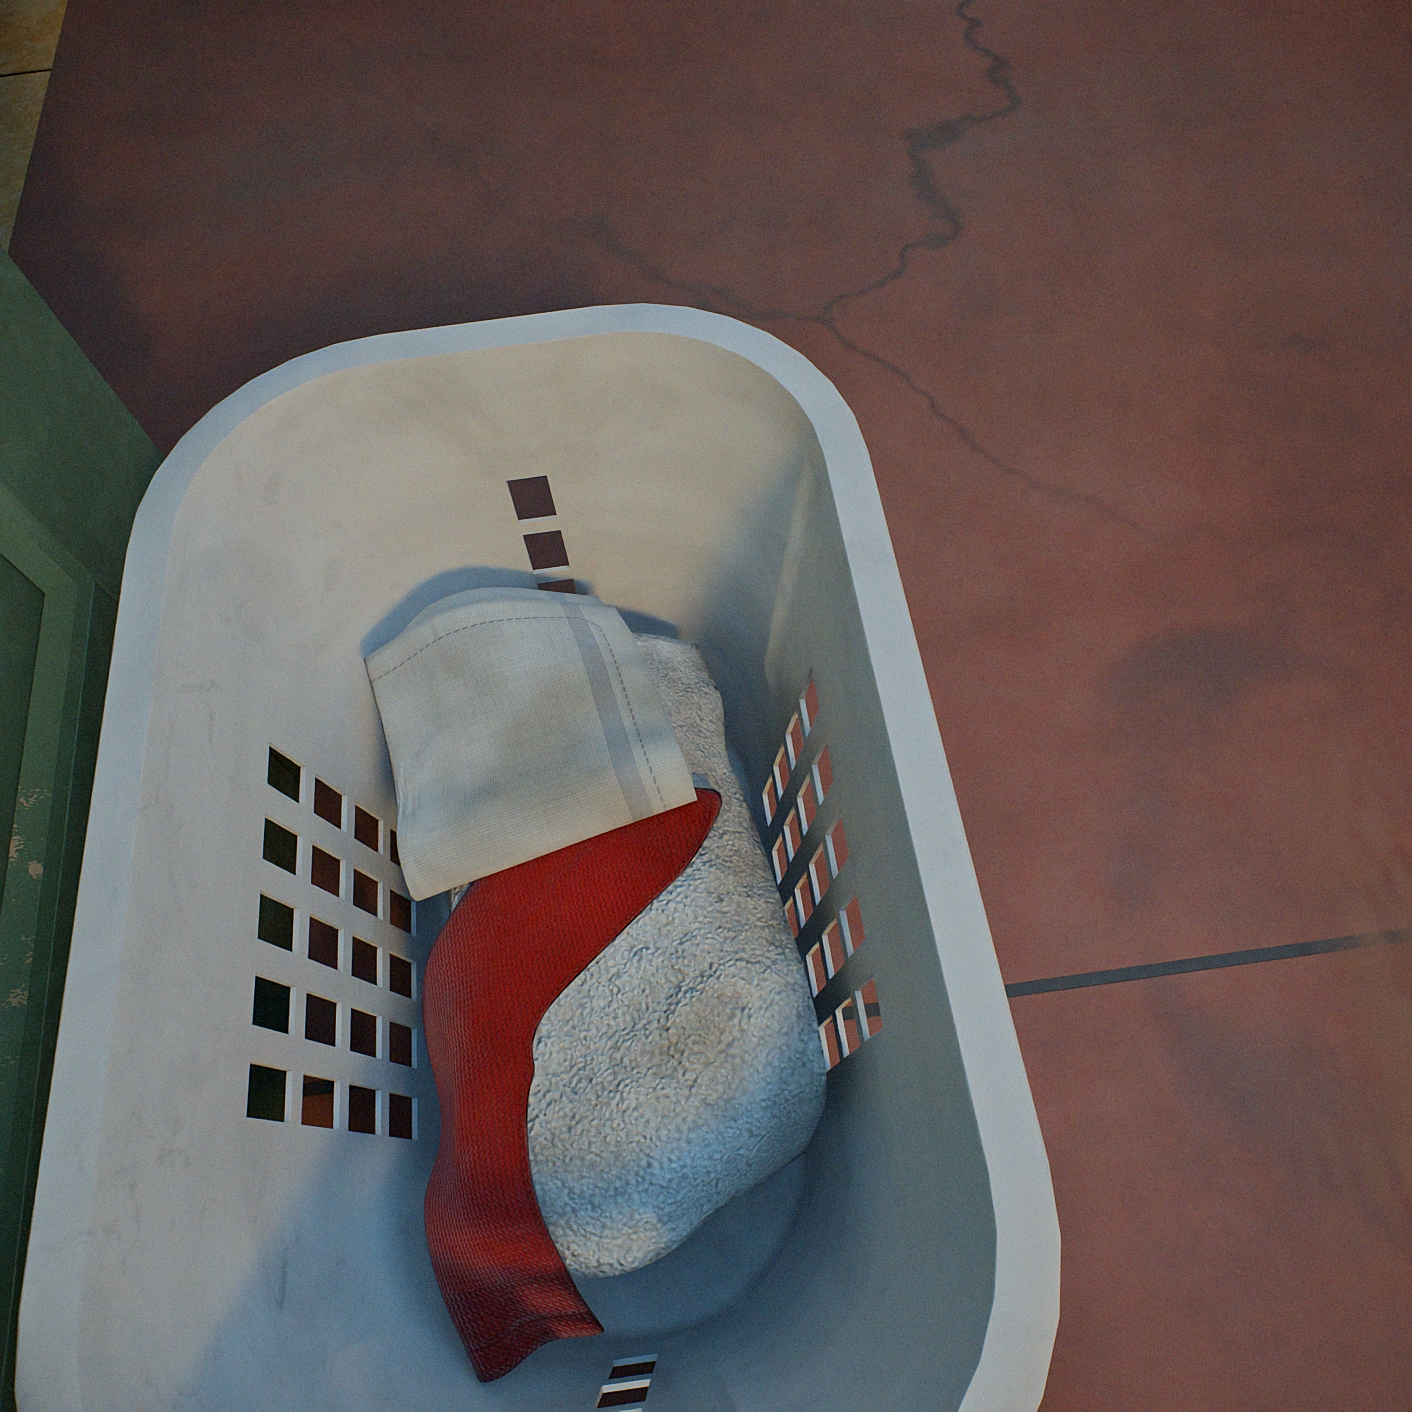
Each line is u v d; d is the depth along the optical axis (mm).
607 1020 449
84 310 870
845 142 916
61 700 421
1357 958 591
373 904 632
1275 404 766
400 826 491
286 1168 424
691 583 592
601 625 534
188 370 834
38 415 432
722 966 451
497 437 515
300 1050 451
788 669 526
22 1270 339
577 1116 434
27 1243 344
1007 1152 319
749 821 506
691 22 1003
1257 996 584
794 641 510
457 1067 451
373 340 481
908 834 366
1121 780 644
